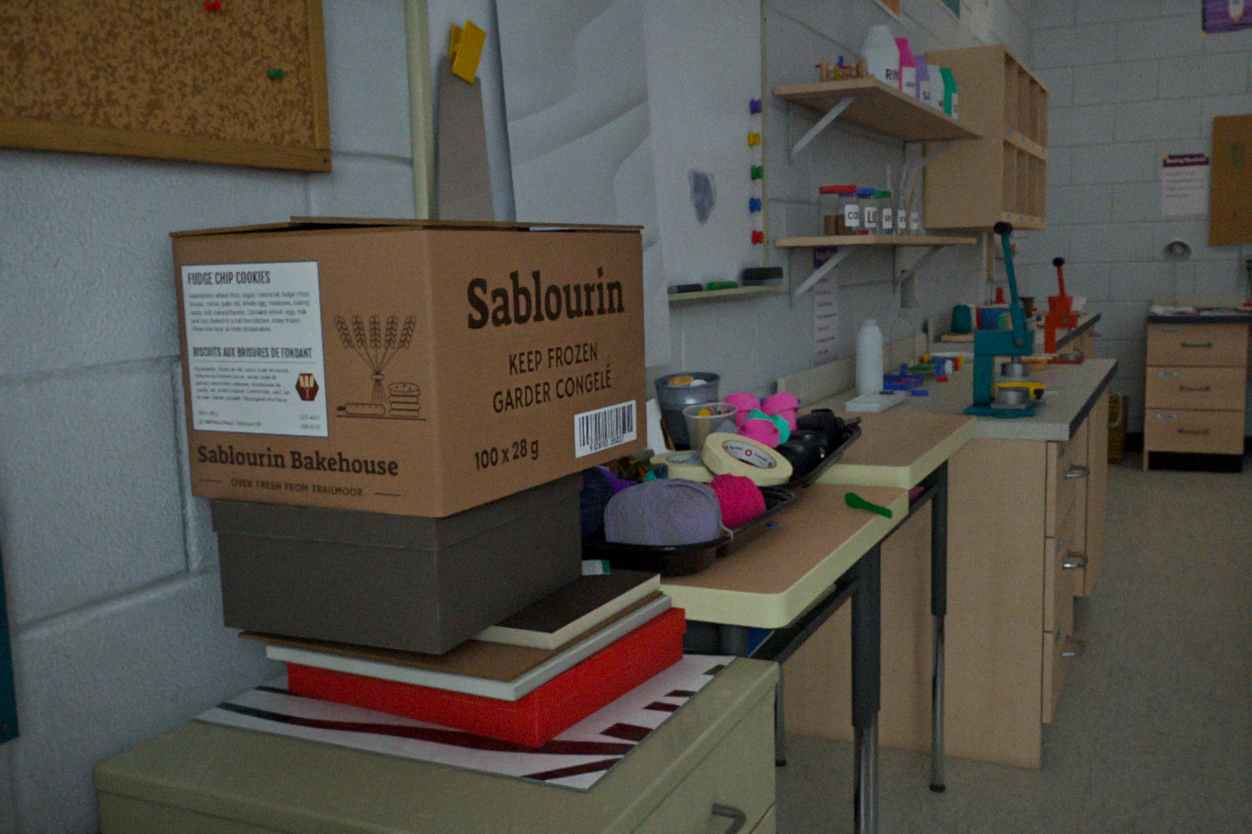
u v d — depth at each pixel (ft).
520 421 3.509
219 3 3.610
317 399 3.317
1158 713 9.107
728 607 4.111
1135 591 12.344
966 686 8.306
